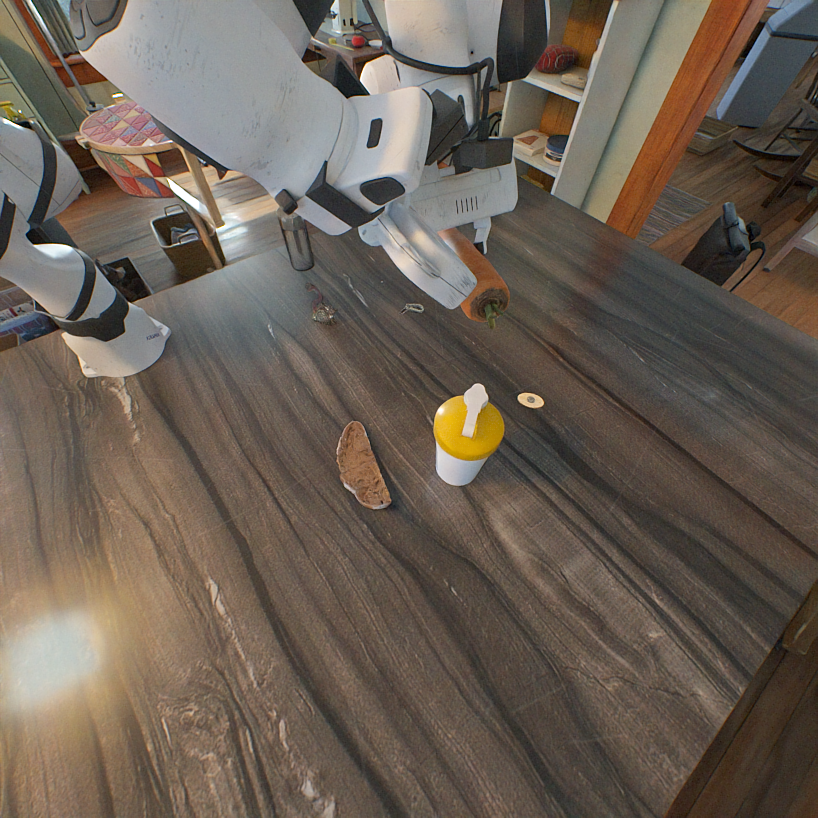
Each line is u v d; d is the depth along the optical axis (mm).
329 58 2207
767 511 639
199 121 216
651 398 767
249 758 457
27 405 733
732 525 625
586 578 576
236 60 202
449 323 878
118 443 690
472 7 422
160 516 617
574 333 867
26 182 526
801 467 686
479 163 400
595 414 743
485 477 665
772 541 611
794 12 2896
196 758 456
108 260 2236
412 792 443
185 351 817
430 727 475
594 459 688
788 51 3043
